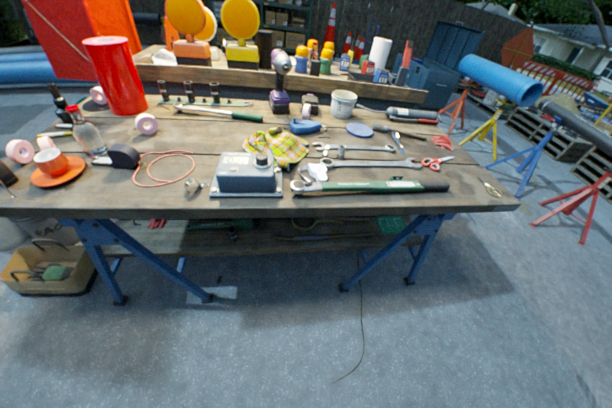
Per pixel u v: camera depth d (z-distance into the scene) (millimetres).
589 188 1658
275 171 680
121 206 515
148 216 543
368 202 656
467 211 743
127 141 705
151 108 891
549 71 6056
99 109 828
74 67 1086
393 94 1271
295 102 1240
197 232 1051
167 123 821
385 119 1143
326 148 790
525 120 3608
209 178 633
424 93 1290
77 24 932
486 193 784
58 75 1123
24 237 1127
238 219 1102
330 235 1131
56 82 2481
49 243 1087
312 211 620
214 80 1081
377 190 670
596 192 1635
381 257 1016
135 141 711
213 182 608
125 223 1020
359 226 1230
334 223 1217
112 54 680
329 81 1170
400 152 904
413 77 3648
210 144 757
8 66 2219
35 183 498
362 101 1292
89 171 581
